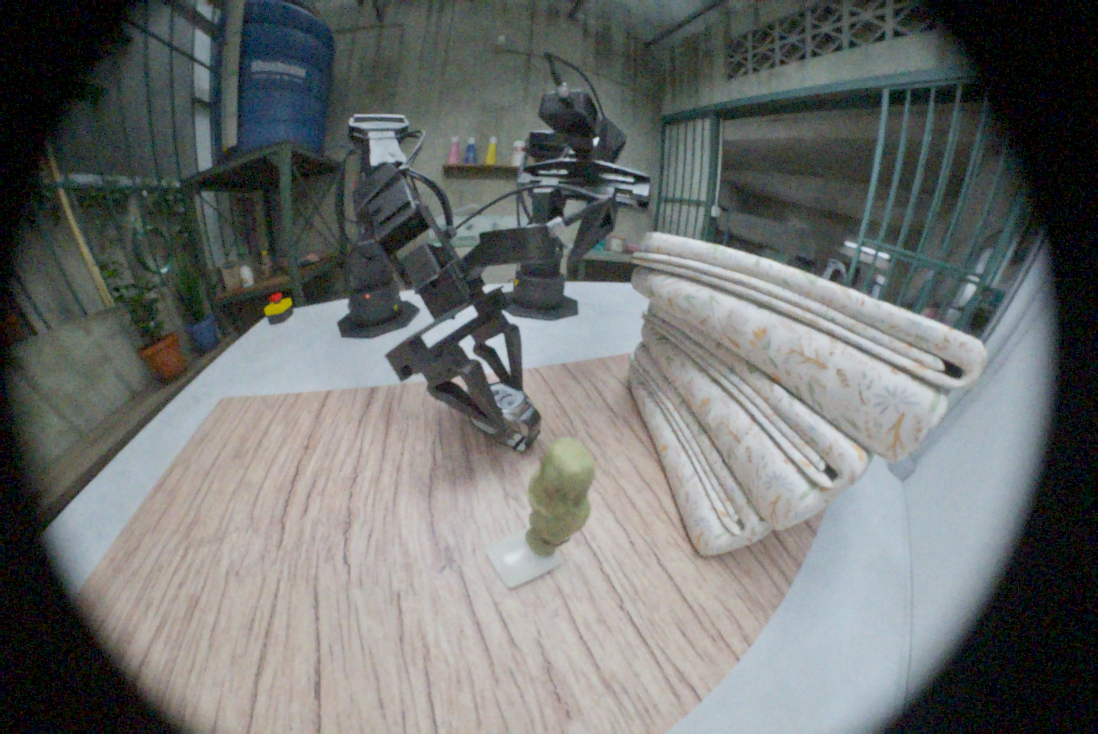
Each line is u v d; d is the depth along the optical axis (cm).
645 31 87.7
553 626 9.5
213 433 14.8
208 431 14.5
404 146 115.9
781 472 8.6
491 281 131.1
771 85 48.8
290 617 5.1
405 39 66.9
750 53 46.1
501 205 159.5
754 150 231.1
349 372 33.7
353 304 43.7
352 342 41.8
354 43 55.8
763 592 7.8
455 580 12.3
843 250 251.8
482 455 24.3
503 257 16.0
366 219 21.3
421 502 18.3
